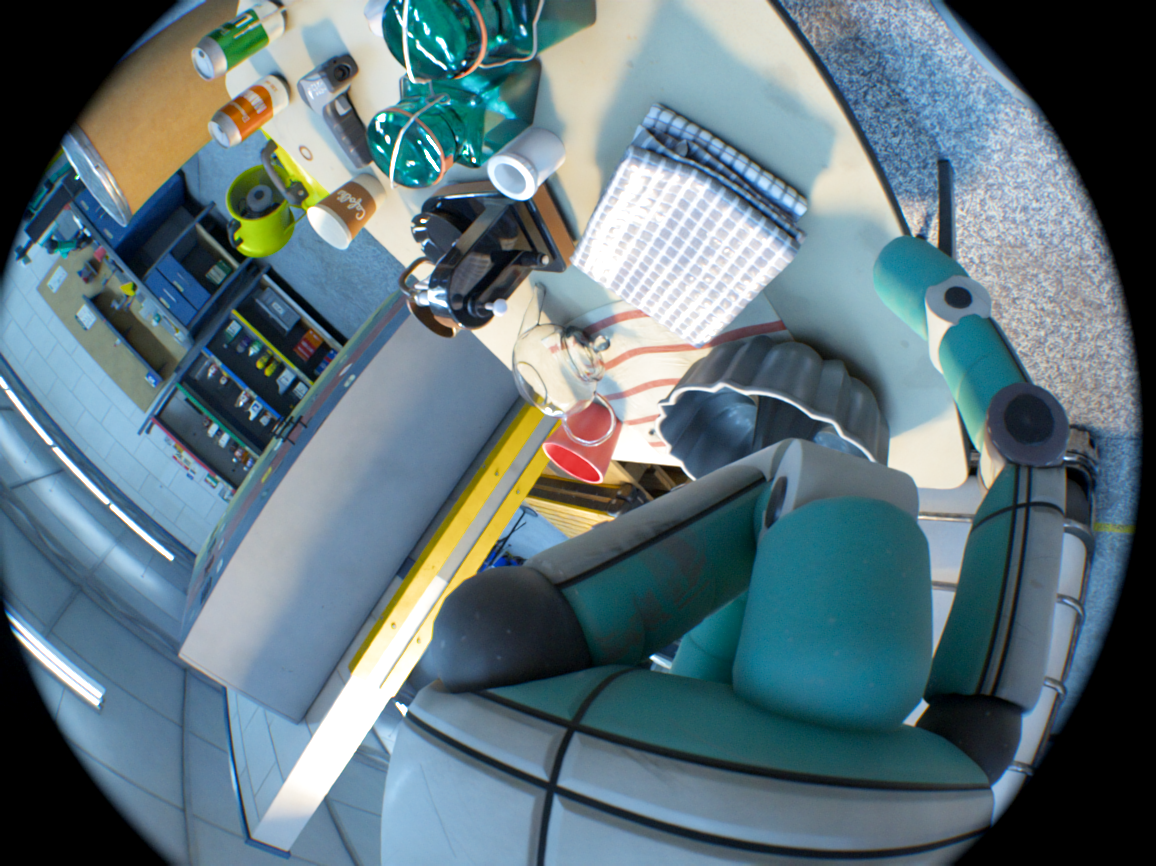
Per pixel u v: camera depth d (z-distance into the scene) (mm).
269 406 3722
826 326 442
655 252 396
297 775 1204
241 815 1164
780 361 435
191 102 1011
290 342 4150
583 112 387
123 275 3111
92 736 1847
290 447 1623
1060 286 710
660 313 454
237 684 1222
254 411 3722
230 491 3588
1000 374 56
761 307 473
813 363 430
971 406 60
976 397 59
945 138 688
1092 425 859
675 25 271
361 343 2014
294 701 1326
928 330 75
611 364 724
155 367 3396
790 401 404
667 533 54
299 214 2597
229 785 2771
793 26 231
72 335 2846
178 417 3574
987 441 54
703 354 590
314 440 1386
